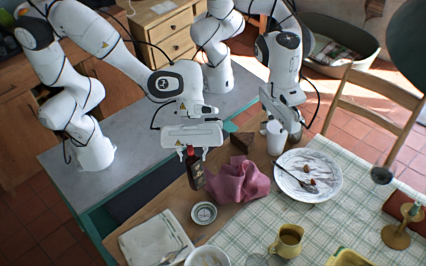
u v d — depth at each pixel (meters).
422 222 1.341
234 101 1.885
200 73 1.209
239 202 1.461
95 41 1.117
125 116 1.842
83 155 1.573
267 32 1.120
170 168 2.113
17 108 2.049
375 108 2.807
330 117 1.925
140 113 1.852
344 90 2.947
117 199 1.993
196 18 3.318
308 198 1.442
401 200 1.394
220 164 1.584
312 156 1.578
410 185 2.365
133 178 1.610
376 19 3.027
